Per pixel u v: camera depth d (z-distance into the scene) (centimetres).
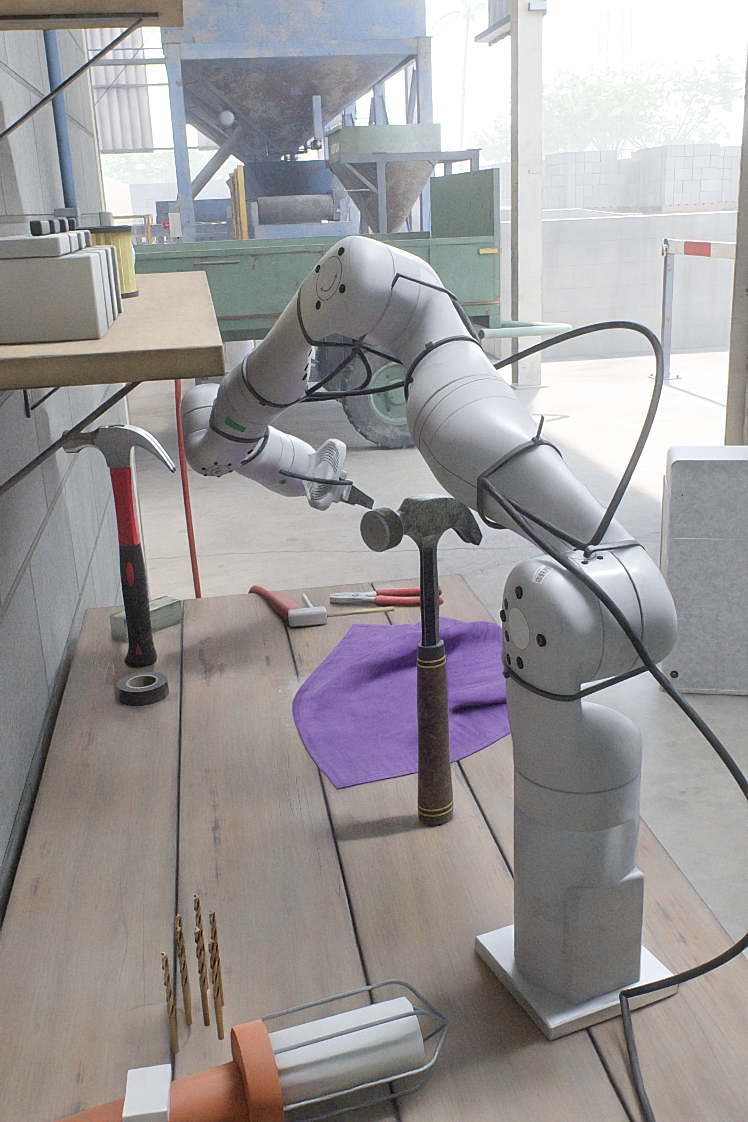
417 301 100.0
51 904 96.4
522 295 815.6
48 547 151.2
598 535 73.7
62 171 190.1
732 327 491.5
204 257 588.8
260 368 111.1
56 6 124.6
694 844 244.2
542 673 72.8
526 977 82.5
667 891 94.4
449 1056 77.3
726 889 228.0
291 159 1214.3
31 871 101.4
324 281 100.0
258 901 95.5
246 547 473.1
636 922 79.8
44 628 141.9
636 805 77.8
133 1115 66.6
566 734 72.9
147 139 2231.6
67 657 159.5
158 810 110.8
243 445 121.5
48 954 89.8
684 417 703.7
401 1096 74.0
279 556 459.0
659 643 73.5
